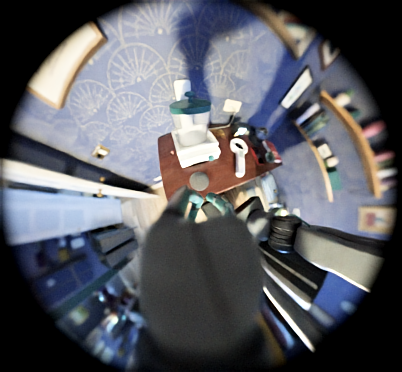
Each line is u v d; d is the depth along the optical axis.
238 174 0.290
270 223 0.171
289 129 0.268
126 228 0.921
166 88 0.111
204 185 0.272
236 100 0.208
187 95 0.091
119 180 0.545
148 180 0.908
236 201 1.265
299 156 0.297
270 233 0.150
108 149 0.214
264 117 0.308
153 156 0.541
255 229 0.218
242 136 0.378
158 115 0.232
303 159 0.260
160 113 0.226
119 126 0.159
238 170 0.283
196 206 0.127
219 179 0.314
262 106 0.208
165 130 0.353
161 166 0.326
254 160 0.340
